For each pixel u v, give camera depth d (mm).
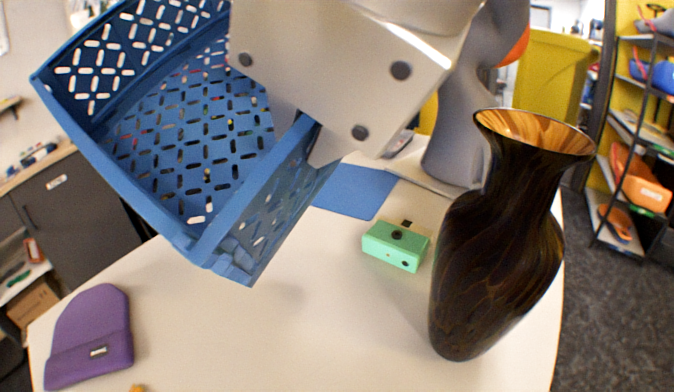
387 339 343
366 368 310
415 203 609
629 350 660
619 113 1198
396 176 714
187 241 98
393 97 74
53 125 1048
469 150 593
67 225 969
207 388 288
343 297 412
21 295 842
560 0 3451
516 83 2106
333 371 311
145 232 1455
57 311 366
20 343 743
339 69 76
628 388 523
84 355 279
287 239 540
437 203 601
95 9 992
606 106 1314
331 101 87
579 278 1108
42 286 936
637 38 741
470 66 514
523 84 2045
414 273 439
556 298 342
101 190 1094
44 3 714
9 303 775
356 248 504
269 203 143
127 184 108
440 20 58
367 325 366
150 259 506
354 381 297
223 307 405
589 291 1020
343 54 71
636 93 1099
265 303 411
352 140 95
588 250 1254
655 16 637
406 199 625
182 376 300
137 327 363
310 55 77
